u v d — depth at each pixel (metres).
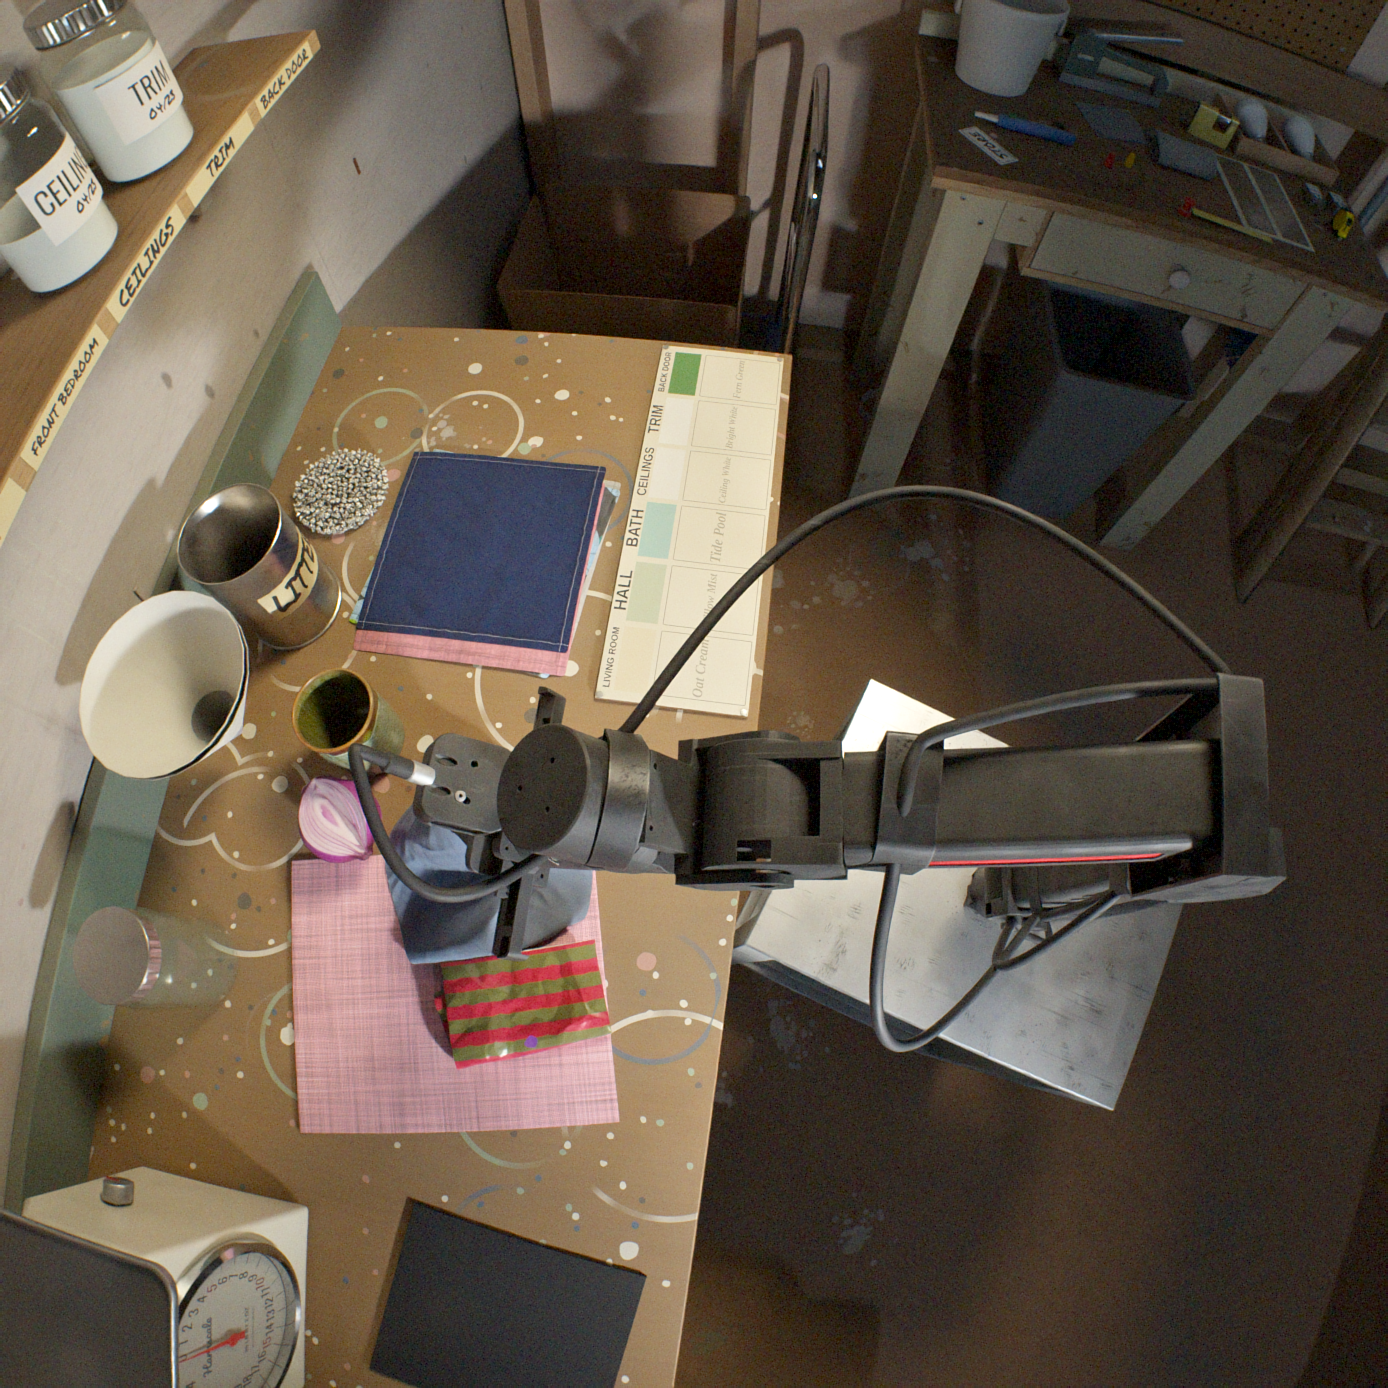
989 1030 0.684
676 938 0.628
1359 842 1.458
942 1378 1.110
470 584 0.732
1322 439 1.427
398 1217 0.542
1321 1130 1.241
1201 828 0.313
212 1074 0.575
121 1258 0.336
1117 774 0.331
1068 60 0.971
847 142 1.384
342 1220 0.538
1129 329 1.489
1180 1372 1.081
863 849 0.350
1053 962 0.706
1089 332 1.559
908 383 1.343
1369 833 1.464
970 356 1.855
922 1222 1.221
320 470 0.774
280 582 0.627
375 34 0.784
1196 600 1.665
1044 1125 1.278
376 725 0.607
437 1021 0.598
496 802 0.406
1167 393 1.252
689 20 1.180
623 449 0.795
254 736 0.683
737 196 1.370
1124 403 1.309
